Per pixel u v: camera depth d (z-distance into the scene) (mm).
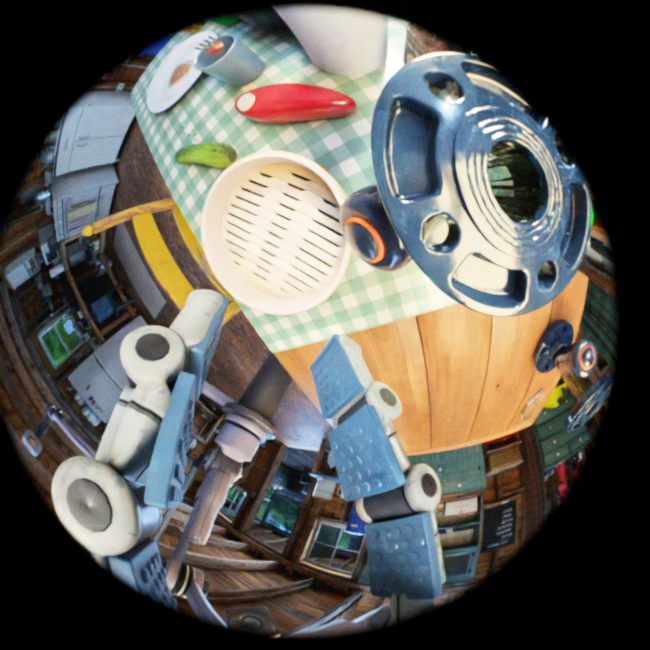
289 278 320
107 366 1653
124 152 843
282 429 2736
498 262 56
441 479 1118
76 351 1575
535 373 224
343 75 105
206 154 198
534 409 252
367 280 294
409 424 477
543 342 176
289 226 267
